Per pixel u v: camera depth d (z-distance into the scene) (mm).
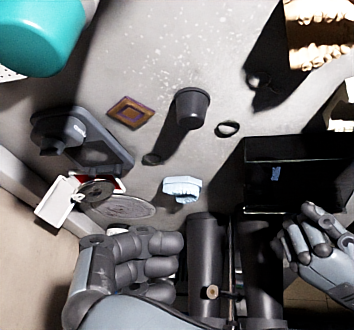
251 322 536
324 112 375
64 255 773
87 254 144
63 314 111
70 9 150
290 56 284
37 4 137
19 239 612
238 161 497
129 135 451
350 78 326
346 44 261
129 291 184
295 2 244
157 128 431
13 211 596
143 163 523
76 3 155
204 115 350
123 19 283
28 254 638
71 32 151
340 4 238
